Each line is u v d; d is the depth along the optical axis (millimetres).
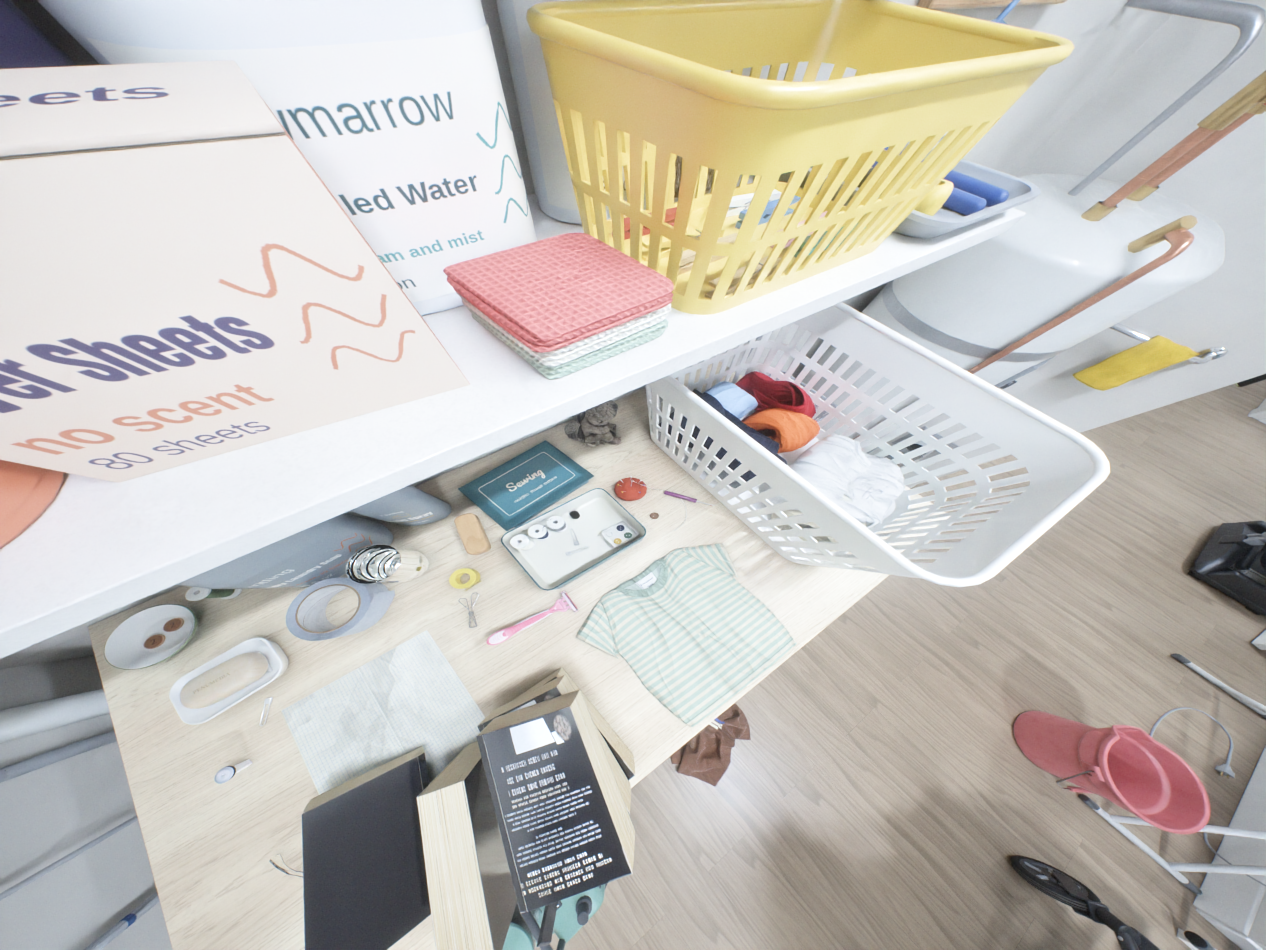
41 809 391
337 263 106
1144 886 1023
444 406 172
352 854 316
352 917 296
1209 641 1383
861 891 988
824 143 135
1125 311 598
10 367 95
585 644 475
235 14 97
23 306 86
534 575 482
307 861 301
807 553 463
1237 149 585
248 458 152
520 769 303
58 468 127
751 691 1217
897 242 277
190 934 333
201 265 93
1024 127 614
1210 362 752
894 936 948
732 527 571
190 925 336
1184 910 1002
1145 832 1083
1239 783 1158
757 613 504
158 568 129
